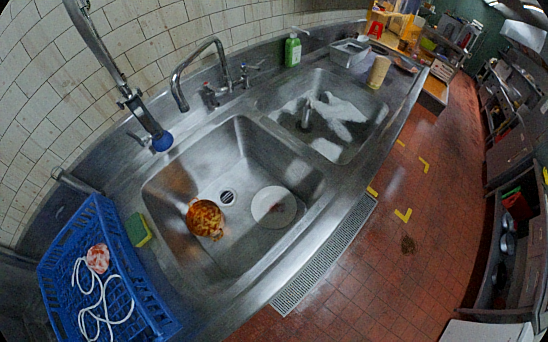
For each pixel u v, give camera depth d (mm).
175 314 330
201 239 696
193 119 629
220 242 691
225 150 757
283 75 784
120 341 257
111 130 422
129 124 460
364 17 1042
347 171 527
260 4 509
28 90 147
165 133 406
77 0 111
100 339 237
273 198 781
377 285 1024
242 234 709
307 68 835
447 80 1923
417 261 1071
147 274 377
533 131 570
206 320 329
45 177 289
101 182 474
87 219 406
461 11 2020
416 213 1274
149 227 446
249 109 671
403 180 1439
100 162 437
